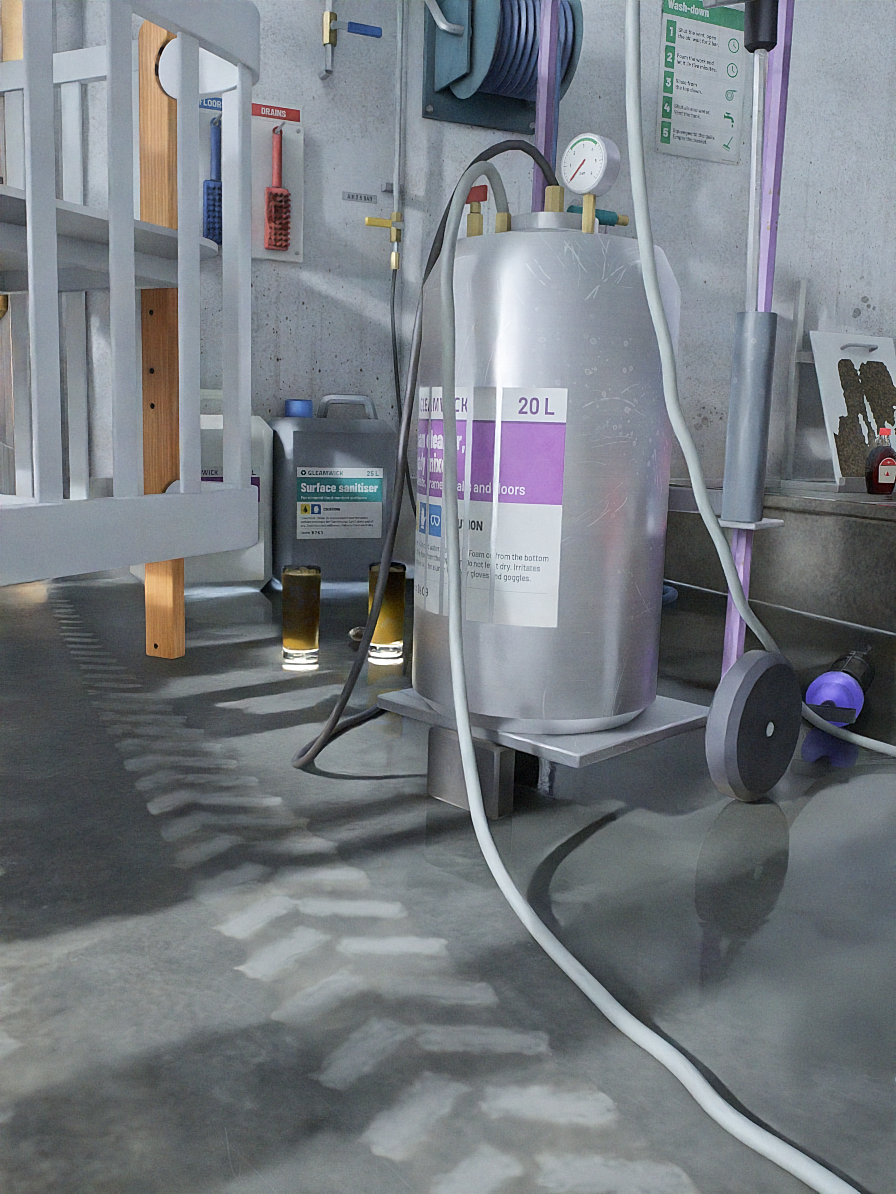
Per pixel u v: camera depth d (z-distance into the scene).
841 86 3.196
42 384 1.157
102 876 0.899
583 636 1.008
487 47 2.427
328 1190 0.538
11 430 4.283
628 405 0.987
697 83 2.977
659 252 1.016
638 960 0.783
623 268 0.967
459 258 1.001
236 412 1.601
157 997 0.714
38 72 1.110
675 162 2.992
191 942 0.790
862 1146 0.582
